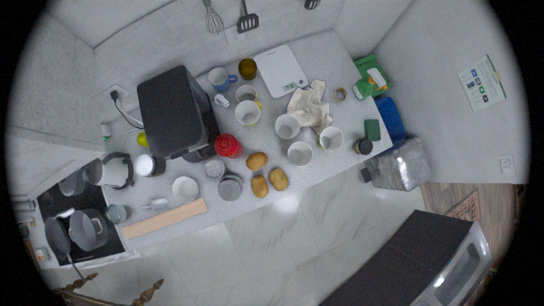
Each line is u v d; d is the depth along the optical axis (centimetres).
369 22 111.0
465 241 93.7
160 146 65.9
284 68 101.1
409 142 136.1
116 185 89.7
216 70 95.2
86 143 40.6
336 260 179.8
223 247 181.7
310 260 180.1
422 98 129.0
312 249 181.2
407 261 130.6
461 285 92.6
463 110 94.7
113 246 93.4
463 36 73.2
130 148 99.4
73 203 95.6
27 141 22.6
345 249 180.8
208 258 180.5
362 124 100.1
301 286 177.3
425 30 98.2
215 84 101.6
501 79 59.7
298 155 97.8
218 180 97.8
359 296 139.4
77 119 39.0
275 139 99.5
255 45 96.6
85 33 44.3
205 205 95.4
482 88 74.7
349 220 183.6
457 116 101.4
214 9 63.4
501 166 72.6
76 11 35.3
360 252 180.2
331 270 178.8
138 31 56.2
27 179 34.2
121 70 69.1
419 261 119.6
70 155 37.7
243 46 93.5
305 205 185.4
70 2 31.4
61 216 94.5
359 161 98.3
